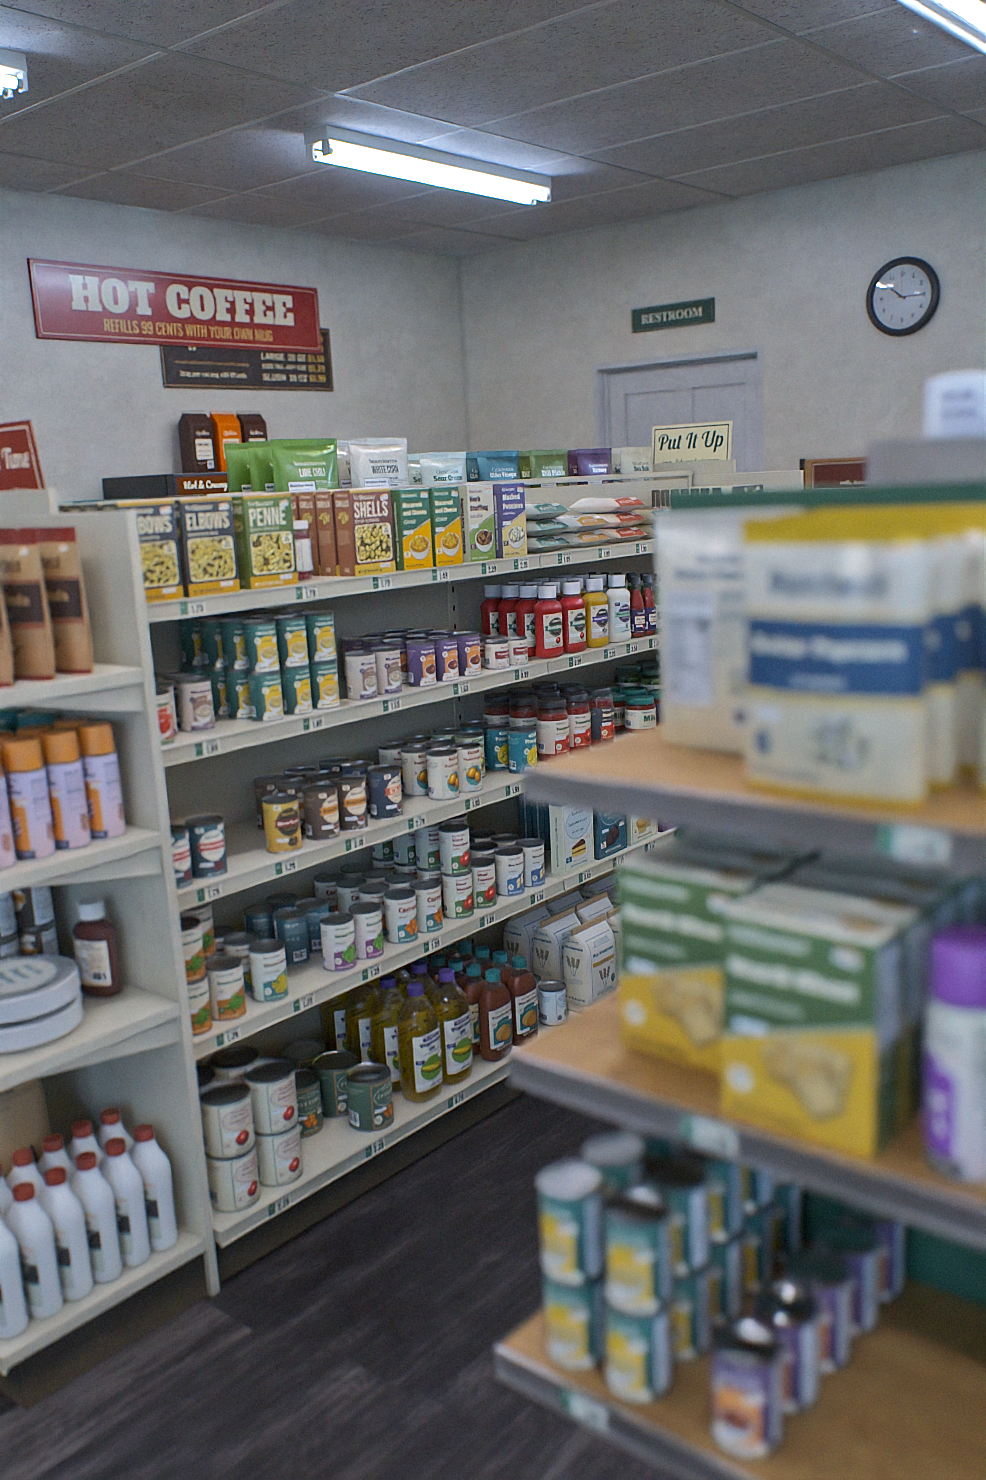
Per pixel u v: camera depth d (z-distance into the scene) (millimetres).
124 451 5350
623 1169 1349
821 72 3893
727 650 1298
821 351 5583
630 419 6390
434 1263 2553
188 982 2459
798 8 3334
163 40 3336
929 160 5115
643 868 1287
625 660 4061
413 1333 2347
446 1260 2561
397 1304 2431
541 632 3259
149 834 2268
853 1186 1098
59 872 2131
